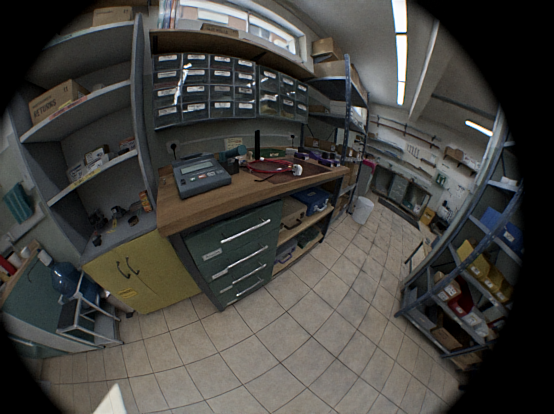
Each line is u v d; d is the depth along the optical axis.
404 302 0.509
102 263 0.343
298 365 0.483
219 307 0.781
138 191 0.618
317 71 0.612
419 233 1.331
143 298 0.594
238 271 0.649
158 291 0.656
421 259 0.876
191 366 0.451
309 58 0.608
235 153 0.436
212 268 0.524
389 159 2.252
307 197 1.009
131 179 0.552
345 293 0.892
